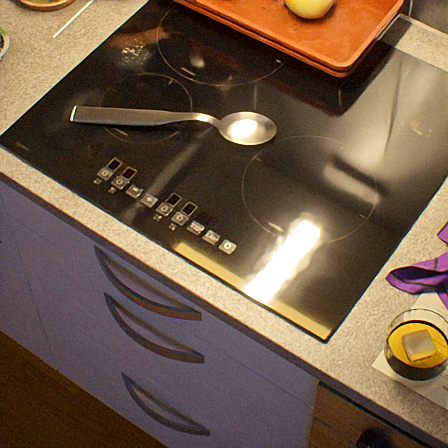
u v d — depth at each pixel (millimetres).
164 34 1649
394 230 1403
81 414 2181
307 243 1389
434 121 1530
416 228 1412
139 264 1390
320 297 1334
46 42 1647
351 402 1293
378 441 1294
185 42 1637
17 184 1469
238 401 1576
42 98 1560
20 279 1822
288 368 1385
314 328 1304
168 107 1548
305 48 1549
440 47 1640
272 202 1434
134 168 1473
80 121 1522
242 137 1508
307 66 1591
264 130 1512
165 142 1504
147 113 1518
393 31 1663
